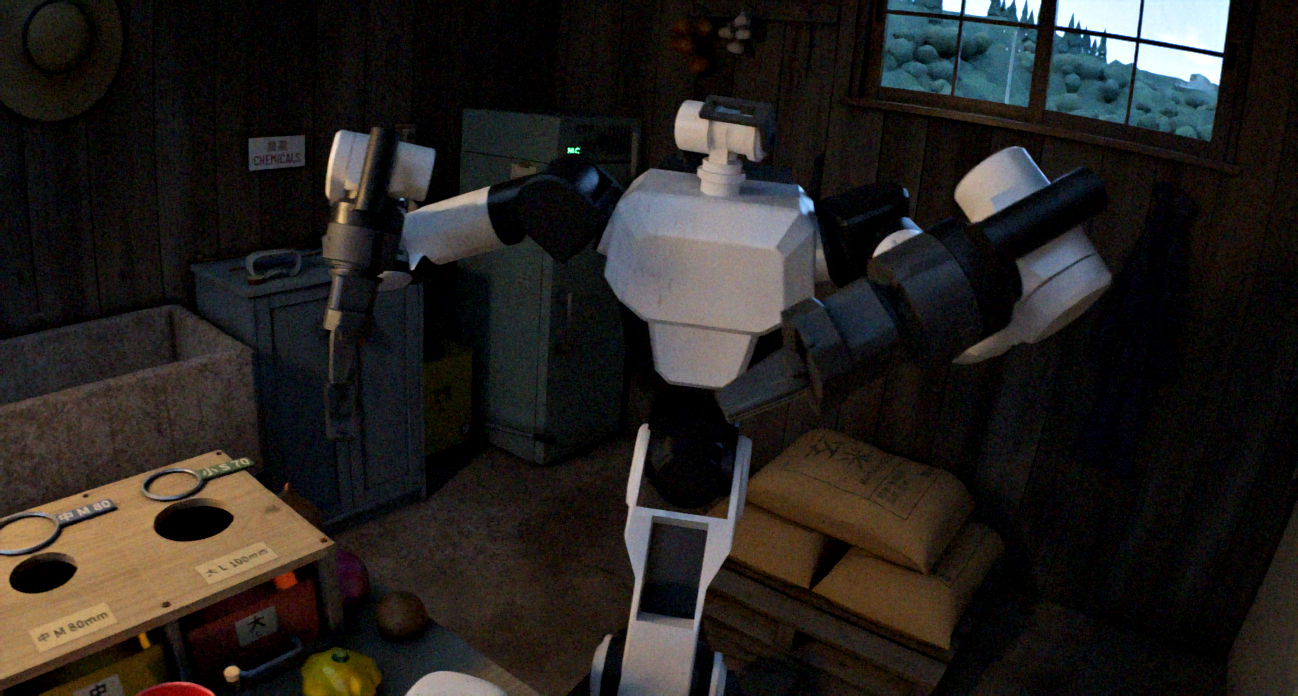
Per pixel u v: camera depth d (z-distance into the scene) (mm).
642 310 1022
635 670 1095
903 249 514
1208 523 1968
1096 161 1994
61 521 774
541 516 2661
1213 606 1984
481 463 2984
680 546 1167
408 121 2677
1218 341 1870
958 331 495
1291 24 1557
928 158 2311
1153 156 1877
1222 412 1897
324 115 2405
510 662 1954
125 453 1630
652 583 1168
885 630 1997
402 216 897
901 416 2553
